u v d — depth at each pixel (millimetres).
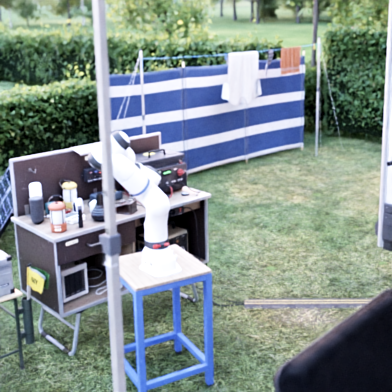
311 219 5660
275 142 7992
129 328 3793
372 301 1602
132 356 3497
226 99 6731
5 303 4136
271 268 4626
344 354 1427
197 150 7059
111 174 1543
